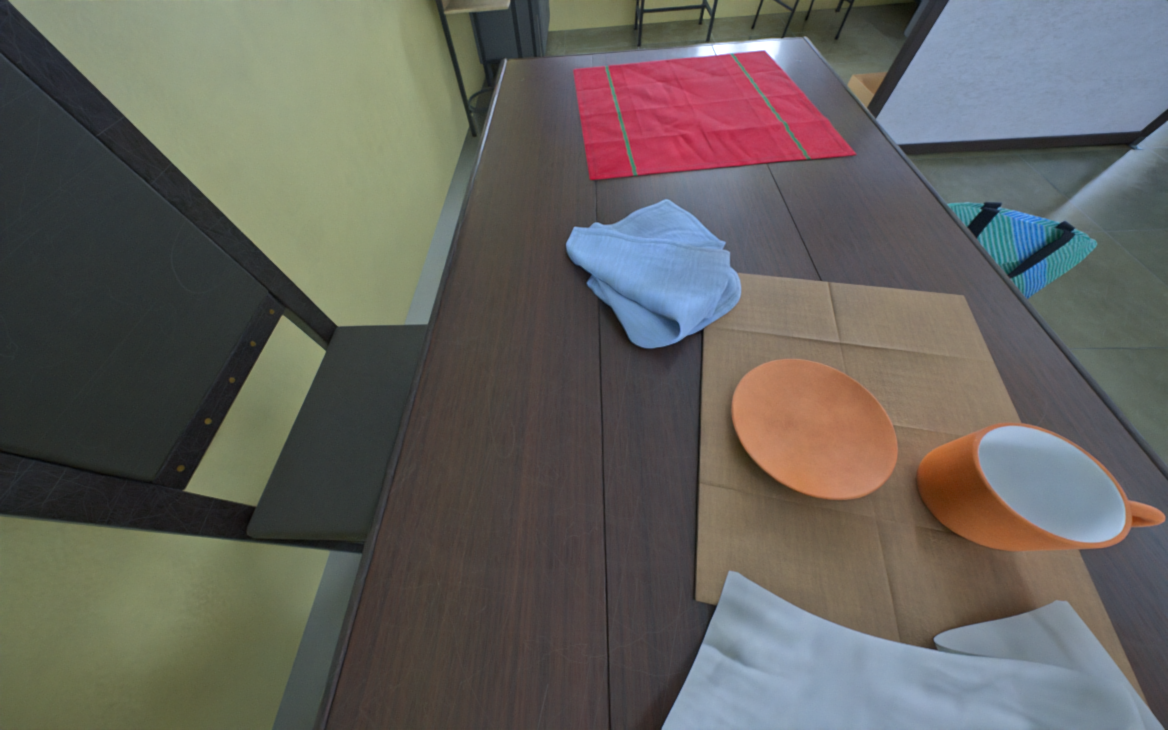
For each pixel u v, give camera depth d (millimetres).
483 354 290
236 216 789
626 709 175
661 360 276
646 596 198
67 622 529
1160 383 1151
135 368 493
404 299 1500
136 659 609
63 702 524
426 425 261
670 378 267
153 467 512
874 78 1861
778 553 201
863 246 323
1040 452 184
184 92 690
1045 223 1063
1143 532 198
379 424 731
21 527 488
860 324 275
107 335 465
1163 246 1437
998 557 193
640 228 351
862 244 324
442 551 217
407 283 1526
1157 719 161
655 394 261
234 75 788
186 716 682
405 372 792
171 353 536
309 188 996
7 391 385
